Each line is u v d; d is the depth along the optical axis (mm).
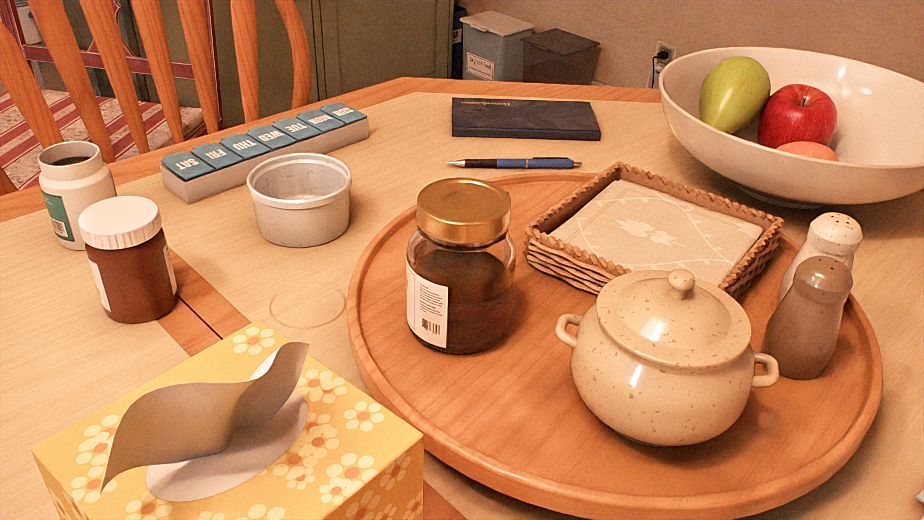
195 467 296
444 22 2536
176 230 664
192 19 1110
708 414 390
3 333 544
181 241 650
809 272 451
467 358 486
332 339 553
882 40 1827
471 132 839
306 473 296
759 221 594
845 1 1855
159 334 550
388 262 572
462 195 461
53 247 635
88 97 1048
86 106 1049
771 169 638
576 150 825
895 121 781
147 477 291
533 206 649
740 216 602
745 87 761
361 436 313
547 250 551
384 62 2440
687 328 391
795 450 433
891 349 567
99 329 552
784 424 449
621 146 838
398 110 895
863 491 456
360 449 307
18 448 459
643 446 431
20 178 1315
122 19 1812
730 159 659
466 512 433
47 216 675
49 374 512
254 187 654
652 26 2272
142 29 1078
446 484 449
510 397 459
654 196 623
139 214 533
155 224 533
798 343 466
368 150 806
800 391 473
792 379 482
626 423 401
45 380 507
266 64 2140
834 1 1873
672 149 836
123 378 511
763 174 647
